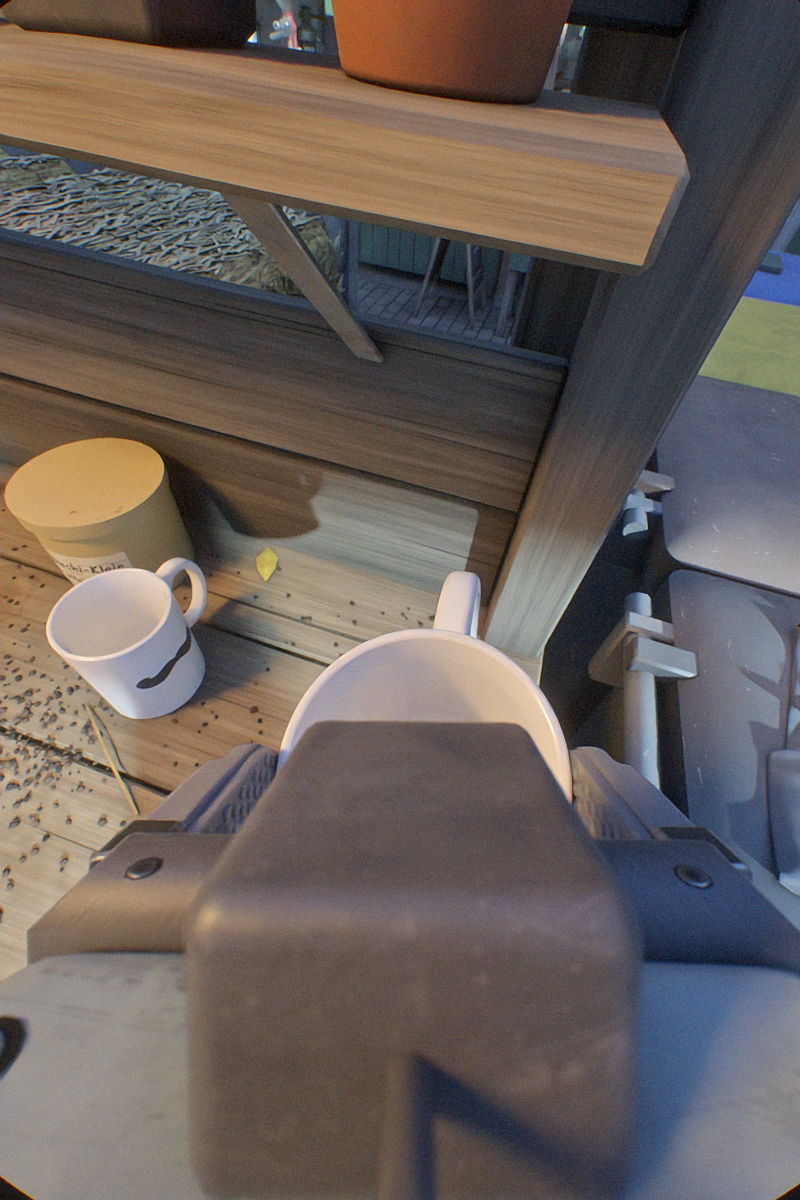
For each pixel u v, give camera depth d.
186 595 0.455
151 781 0.347
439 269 3.200
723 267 0.197
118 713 0.375
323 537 0.471
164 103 0.118
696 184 0.182
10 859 0.308
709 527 0.501
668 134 0.124
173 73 0.115
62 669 0.395
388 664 0.152
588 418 0.261
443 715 0.209
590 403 0.255
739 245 0.191
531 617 0.402
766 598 0.441
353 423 0.360
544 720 0.126
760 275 1.117
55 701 0.377
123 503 0.376
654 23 0.182
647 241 0.108
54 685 0.386
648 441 0.260
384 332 0.301
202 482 0.466
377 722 0.062
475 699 0.174
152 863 0.065
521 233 0.114
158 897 0.059
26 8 0.148
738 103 0.165
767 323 0.901
